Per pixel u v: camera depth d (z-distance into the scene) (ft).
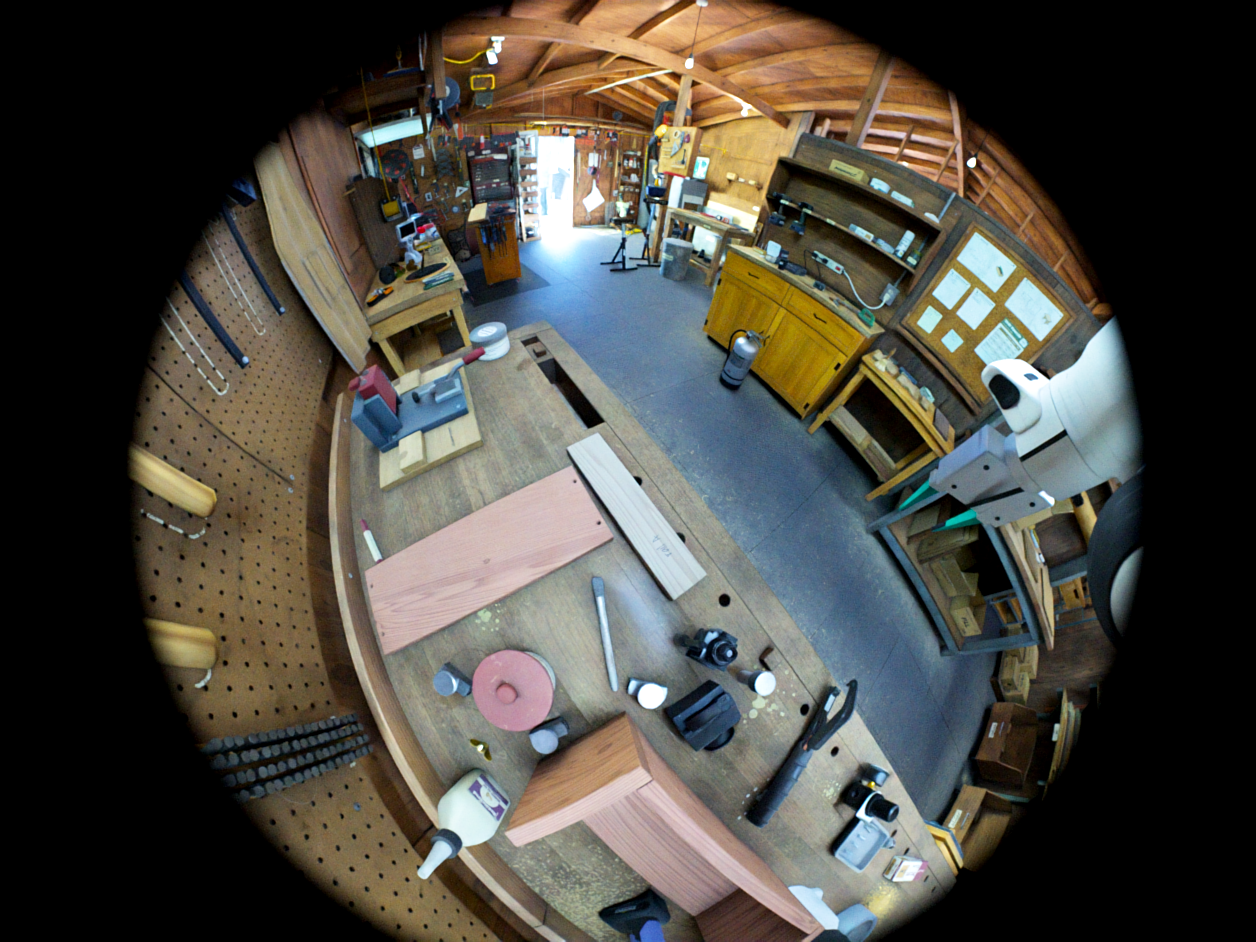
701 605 1.220
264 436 0.618
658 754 0.836
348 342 1.453
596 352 6.466
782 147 6.371
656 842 0.611
